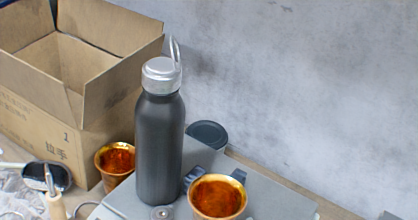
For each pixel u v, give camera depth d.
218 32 0.835
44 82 0.671
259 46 0.797
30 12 0.896
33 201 0.787
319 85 0.765
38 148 0.848
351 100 0.742
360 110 0.741
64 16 0.947
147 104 0.571
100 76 0.677
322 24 0.702
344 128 0.780
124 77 0.753
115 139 0.837
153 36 0.840
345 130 0.780
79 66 0.995
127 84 0.778
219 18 0.816
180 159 0.650
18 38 0.887
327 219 0.830
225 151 0.955
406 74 0.657
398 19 0.620
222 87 0.902
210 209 0.663
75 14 0.927
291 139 0.866
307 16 0.710
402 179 0.758
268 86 0.832
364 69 0.698
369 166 0.788
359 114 0.746
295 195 0.735
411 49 0.631
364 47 0.678
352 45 0.689
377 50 0.667
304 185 0.908
